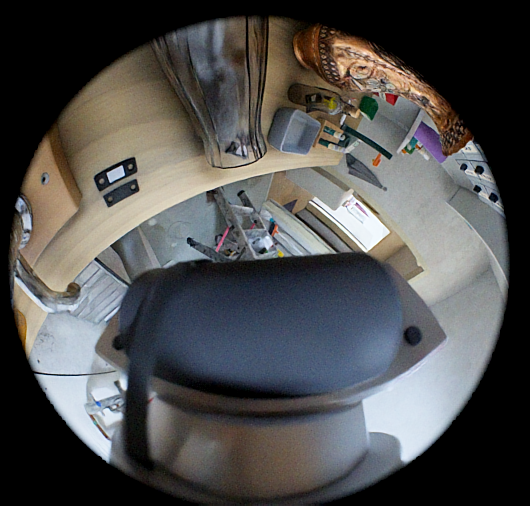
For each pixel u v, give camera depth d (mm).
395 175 627
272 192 1930
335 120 200
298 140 199
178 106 61
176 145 97
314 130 169
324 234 3195
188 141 102
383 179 730
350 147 308
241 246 1091
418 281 830
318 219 3448
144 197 114
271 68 55
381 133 490
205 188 174
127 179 84
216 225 1620
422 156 340
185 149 108
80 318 239
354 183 951
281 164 243
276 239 2161
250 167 199
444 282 555
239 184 1359
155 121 60
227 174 181
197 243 1375
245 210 1313
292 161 256
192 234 1419
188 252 1582
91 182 51
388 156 206
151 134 68
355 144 293
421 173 430
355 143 284
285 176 1813
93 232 81
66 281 62
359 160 785
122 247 634
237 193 1448
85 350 188
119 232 113
